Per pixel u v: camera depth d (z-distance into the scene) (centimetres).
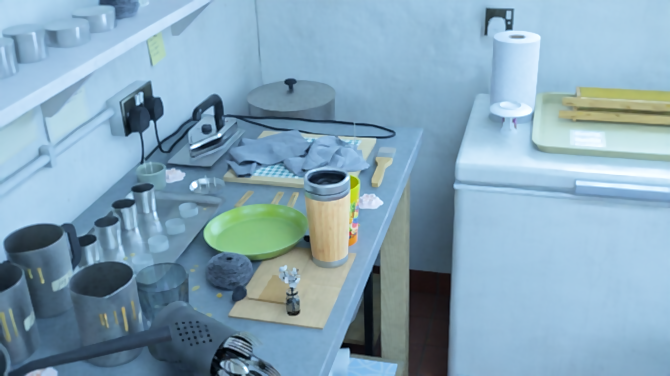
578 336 208.7
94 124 165.9
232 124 197.9
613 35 232.7
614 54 235.1
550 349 212.9
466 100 253.8
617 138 203.3
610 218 190.9
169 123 204.7
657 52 231.7
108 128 175.8
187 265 146.7
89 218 164.8
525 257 201.9
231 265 137.8
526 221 197.2
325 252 141.4
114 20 148.3
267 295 135.4
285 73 266.1
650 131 206.6
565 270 200.6
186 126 209.5
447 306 284.0
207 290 138.9
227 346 108.2
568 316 206.6
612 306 201.9
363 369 224.0
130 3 154.3
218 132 191.8
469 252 205.6
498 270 205.8
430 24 245.4
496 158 195.9
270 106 228.1
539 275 203.3
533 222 196.8
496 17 235.1
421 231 280.7
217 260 138.8
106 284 125.1
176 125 208.8
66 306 134.3
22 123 145.6
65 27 137.1
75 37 137.6
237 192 173.2
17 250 134.7
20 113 114.1
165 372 119.3
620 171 186.8
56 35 136.5
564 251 198.2
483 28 241.7
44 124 152.7
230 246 151.0
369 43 253.5
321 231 139.3
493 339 216.2
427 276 287.7
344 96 264.3
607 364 210.3
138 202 163.6
